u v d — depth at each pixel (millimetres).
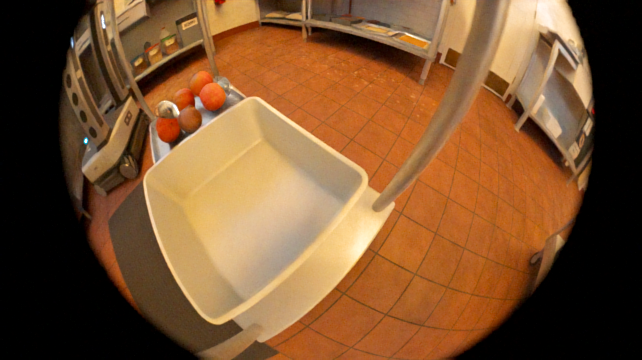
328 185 298
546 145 558
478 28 62
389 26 1377
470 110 844
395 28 1253
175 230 157
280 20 1901
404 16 1345
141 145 506
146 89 1015
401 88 959
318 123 726
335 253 224
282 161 353
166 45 936
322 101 837
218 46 1617
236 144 340
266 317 121
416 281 275
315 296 164
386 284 286
